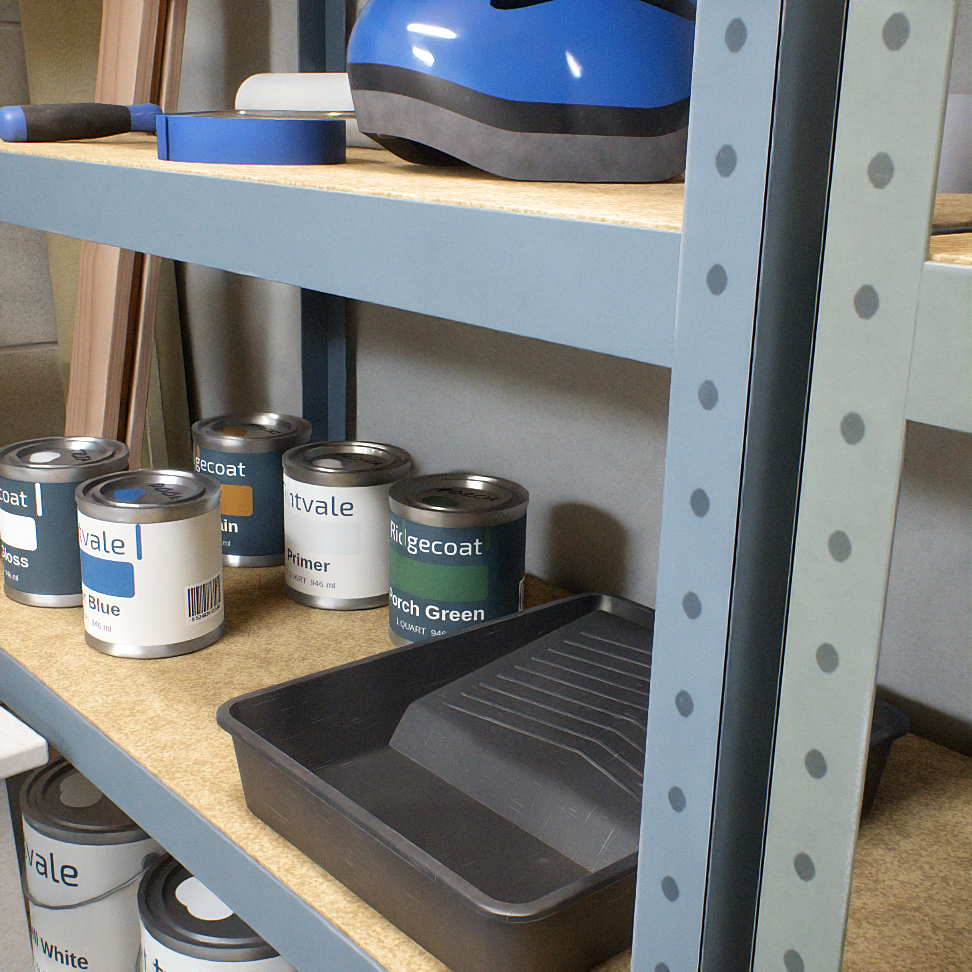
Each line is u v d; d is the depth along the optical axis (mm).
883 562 392
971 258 359
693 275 429
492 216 500
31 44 1528
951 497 888
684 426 443
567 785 777
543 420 1188
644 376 1085
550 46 641
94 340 1382
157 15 1308
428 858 633
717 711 453
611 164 654
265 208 622
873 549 394
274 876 732
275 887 729
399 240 547
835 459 399
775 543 447
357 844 690
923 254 366
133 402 1389
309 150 750
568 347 1148
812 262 424
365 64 671
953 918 709
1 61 1633
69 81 1516
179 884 1053
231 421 1247
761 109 398
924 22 354
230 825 778
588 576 1176
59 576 1089
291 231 608
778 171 402
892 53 363
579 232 466
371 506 1089
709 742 458
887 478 386
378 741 866
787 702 429
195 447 1201
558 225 474
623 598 977
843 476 398
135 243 730
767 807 443
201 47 1534
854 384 389
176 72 1334
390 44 657
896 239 371
